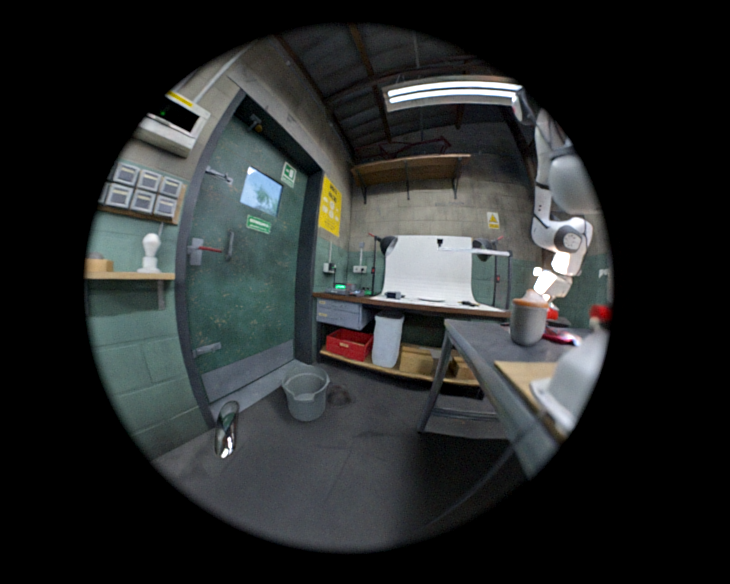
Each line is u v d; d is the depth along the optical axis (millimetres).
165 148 198
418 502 215
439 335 1454
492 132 941
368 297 1140
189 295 525
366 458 449
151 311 282
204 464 233
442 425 591
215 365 638
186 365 388
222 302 706
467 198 1254
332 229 1497
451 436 500
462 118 972
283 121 652
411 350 1130
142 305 251
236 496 174
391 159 1328
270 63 335
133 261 215
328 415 724
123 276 143
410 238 1517
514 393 110
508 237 1073
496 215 1114
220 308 695
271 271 1051
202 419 390
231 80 249
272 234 1015
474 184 1193
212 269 637
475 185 1189
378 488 299
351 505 232
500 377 152
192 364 414
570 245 155
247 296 871
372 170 1438
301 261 1285
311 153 998
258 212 866
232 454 337
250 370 872
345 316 1176
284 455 419
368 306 1113
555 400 55
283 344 1200
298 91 643
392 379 1128
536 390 84
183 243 382
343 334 1567
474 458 330
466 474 269
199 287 574
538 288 270
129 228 184
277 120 609
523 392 99
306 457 432
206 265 602
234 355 768
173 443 221
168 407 269
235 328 788
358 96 984
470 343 305
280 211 1047
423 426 560
